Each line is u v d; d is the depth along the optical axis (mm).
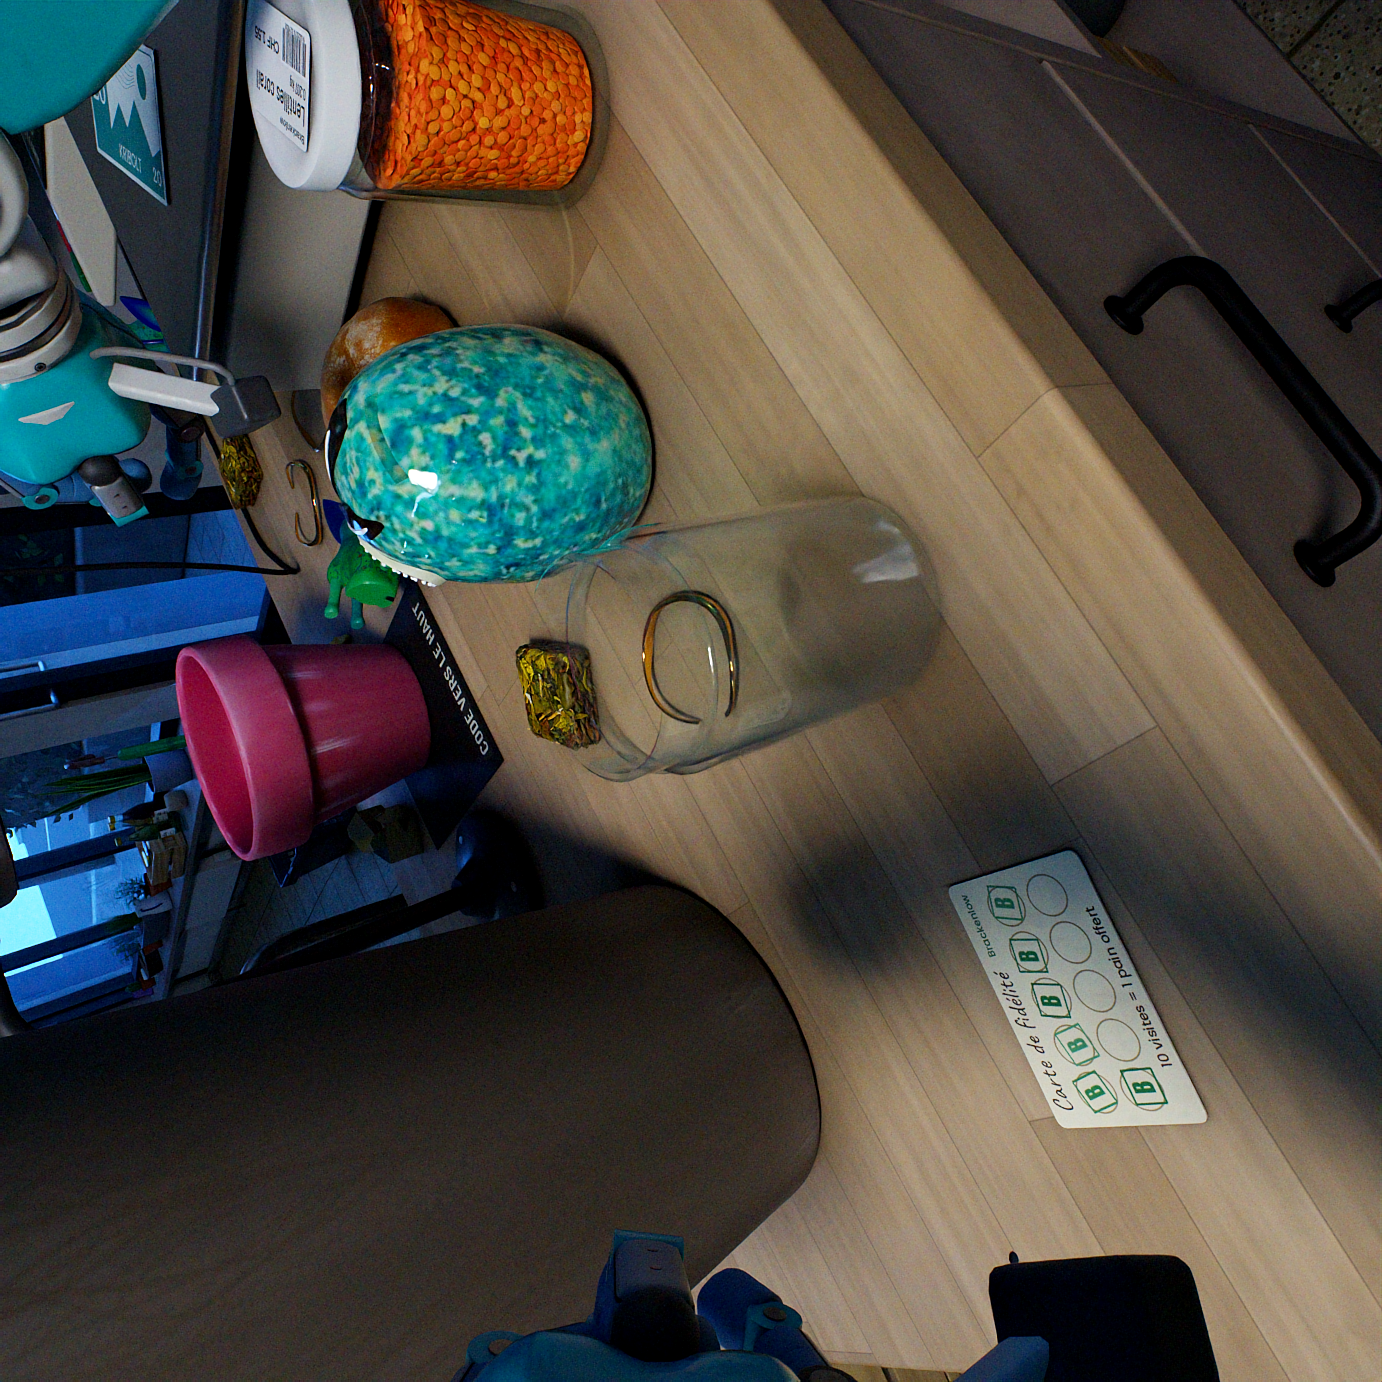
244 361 568
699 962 424
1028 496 289
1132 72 579
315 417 683
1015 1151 355
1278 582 332
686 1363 157
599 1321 219
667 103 359
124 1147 282
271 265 522
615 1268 191
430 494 348
